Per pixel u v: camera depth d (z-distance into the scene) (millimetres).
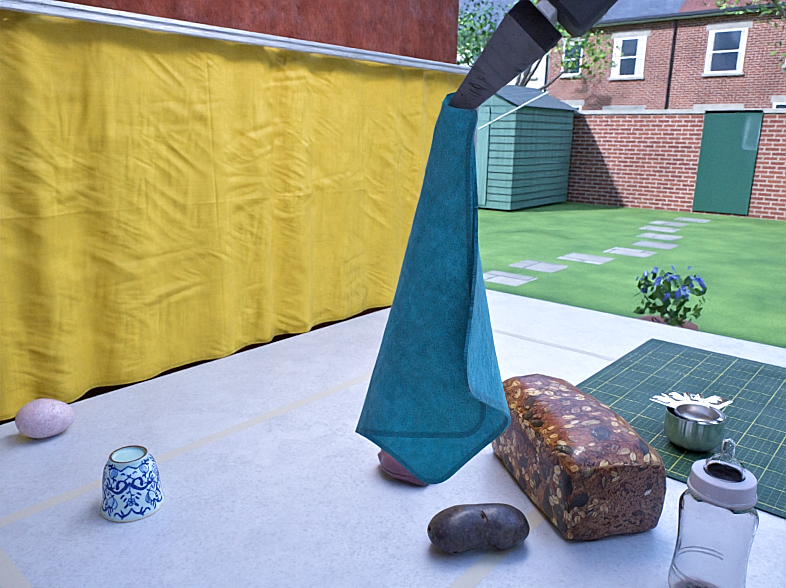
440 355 409
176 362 1230
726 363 1293
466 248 388
